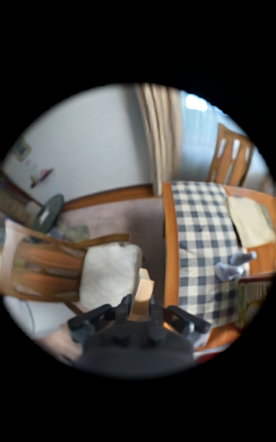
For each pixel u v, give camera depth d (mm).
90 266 651
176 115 388
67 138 712
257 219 249
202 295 239
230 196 349
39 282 351
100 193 1678
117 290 536
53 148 777
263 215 247
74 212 1699
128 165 1168
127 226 1278
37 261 370
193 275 276
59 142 728
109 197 1621
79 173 1250
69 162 1042
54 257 469
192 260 298
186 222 359
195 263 291
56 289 433
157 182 1069
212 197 373
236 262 228
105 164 1147
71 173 1228
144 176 1329
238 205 311
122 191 1606
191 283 268
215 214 338
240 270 163
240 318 131
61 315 688
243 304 147
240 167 406
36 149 688
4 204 1103
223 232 300
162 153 767
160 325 57
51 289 404
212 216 339
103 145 886
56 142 714
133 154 1012
